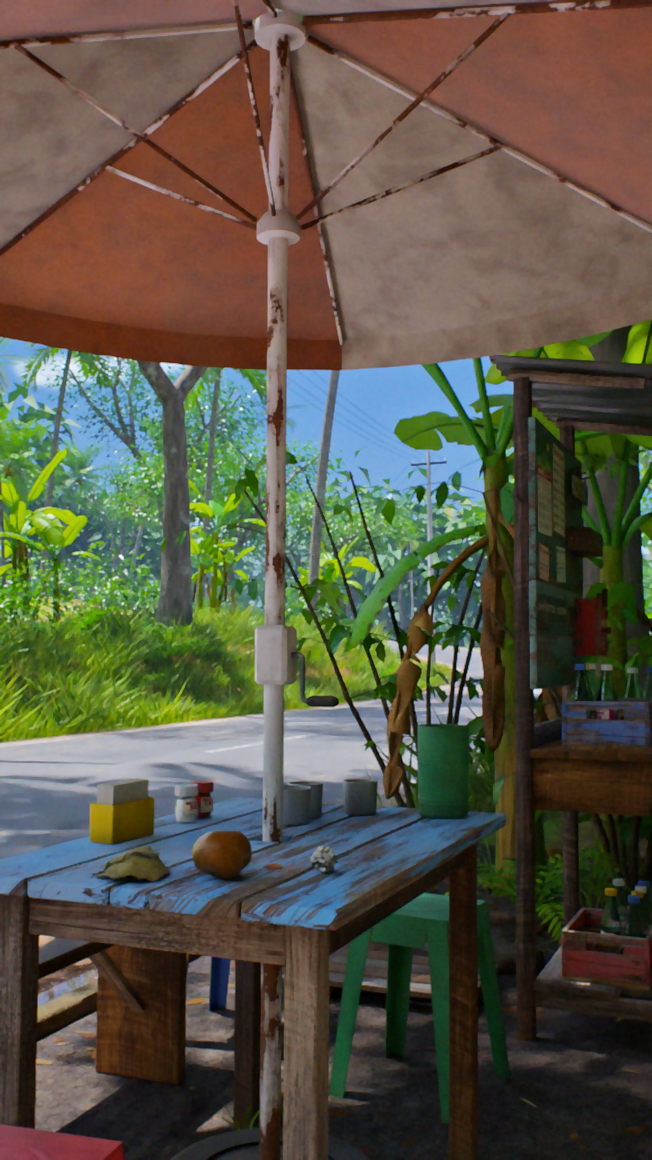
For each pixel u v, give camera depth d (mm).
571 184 2416
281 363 2112
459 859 2285
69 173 2458
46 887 1659
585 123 2124
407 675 4595
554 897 4571
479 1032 3128
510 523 4673
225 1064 2873
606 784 3040
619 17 1786
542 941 4052
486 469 4800
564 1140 2436
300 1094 1540
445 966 2582
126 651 18598
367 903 1594
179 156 2473
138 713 15583
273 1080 2017
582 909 3359
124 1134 2453
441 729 2311
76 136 2317
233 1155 2106
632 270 2641
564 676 3500
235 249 2773
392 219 2652
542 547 3212
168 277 2831
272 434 2101
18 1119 1717
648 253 2582
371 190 2577
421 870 1833
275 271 2123
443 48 2062
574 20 1837
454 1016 2310
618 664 4177
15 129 2212
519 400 3191
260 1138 2019
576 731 3097
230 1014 3270
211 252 2768
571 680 3615
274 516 2089
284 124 2146
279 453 2099
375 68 2245
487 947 2777
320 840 2042
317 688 24253
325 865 1722
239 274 2863
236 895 1575
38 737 13366
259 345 3129
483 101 2200
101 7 1876
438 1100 2650
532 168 2413
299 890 1611
